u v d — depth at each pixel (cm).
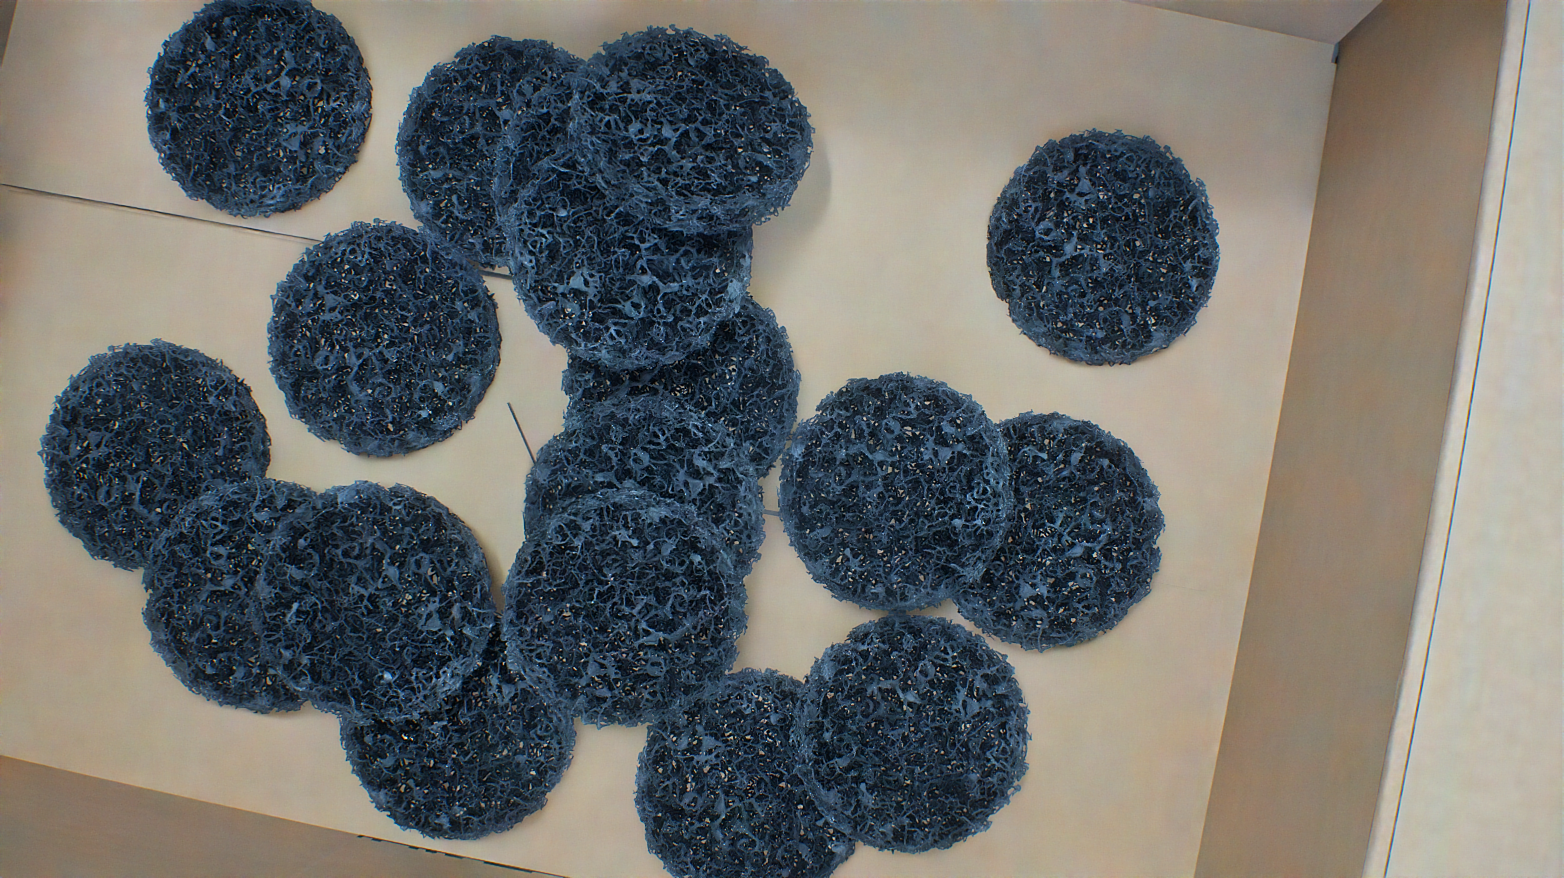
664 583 61.0
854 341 64.2
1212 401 64.1
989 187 64.5
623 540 60.3
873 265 64.4
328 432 63.0
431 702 61.3
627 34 61.4
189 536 61.7
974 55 64.7
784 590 63.9
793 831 62.5
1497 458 45.7
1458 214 48.2
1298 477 60.2
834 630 63.8
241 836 59.4
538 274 60.8
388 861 60.3
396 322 63.8
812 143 61.3
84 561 64.0
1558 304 45.7
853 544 62.1
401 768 62.6
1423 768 45.4
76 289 64.4
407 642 61.5
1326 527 55.7
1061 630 62.6
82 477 63.6
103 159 64.6
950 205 64.4
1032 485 62.9
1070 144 63.2
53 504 62.9
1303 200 64.8
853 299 64.3
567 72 62.0
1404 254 52.6
